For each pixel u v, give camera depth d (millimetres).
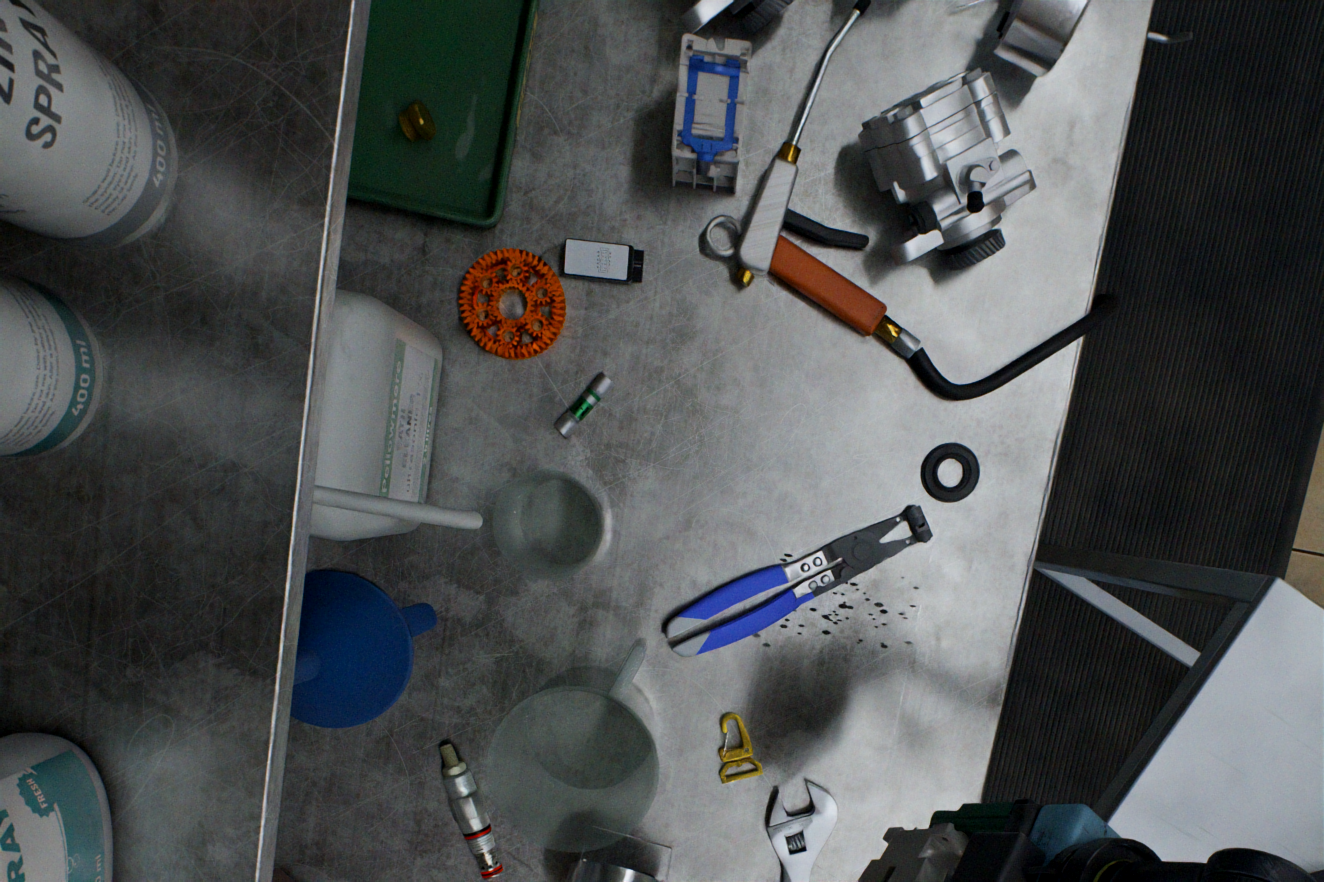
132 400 426
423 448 800
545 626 868
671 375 838
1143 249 1680
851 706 891
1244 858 471
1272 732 965
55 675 444
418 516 587
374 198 779
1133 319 1698
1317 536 1775
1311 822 982
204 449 431
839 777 901
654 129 807
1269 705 961
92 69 357
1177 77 1637
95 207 379
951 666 888
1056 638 1782
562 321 818
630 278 811
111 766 451
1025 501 867
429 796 888
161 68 406
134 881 460
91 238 400
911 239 780
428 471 827
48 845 404
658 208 817
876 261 830
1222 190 1670
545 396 837
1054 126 818
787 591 868
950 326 841
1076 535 1754
